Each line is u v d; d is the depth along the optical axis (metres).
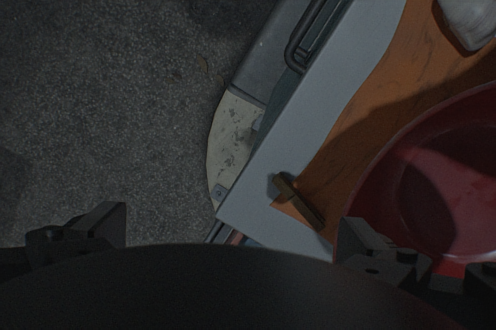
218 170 1.383
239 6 1.383
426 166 0.508
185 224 1.615
